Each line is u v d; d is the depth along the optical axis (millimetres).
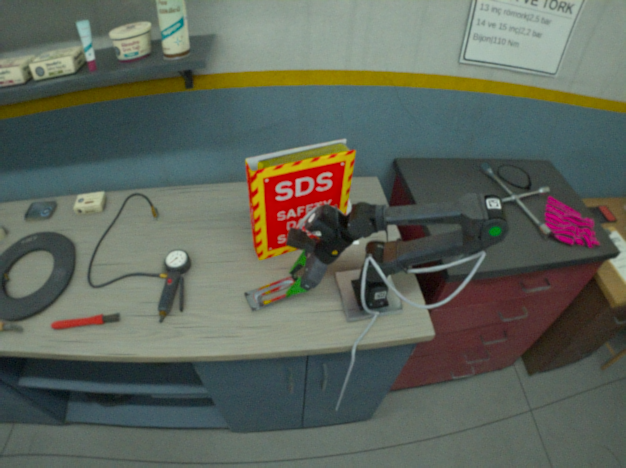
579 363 1718
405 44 984
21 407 1142
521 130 1241
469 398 1620
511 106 1163
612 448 1380
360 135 1200
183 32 728
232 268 1010
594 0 882
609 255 996
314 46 967
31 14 751
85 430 1396
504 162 1311
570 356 1538
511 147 1296
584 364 1711
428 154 1285
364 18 920
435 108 1151
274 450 1442
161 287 952
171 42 728
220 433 1479
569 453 1375
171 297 906
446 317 1127
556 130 1251
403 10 908
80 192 1206
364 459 1424
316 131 1171
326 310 930
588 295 1292
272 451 1438
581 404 1545
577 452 1375
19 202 1166
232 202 1199
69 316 860
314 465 1402
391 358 1004
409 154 1277
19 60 707
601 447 1385
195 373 1189
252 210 919
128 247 1043
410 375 1465
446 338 1245
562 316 1457
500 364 1590
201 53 782
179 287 956
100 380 1126
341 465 1404
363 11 905
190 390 1143
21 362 1105
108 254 1020
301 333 881
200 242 1072
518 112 1182
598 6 895
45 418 1250
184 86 1000
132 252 1031
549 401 1575
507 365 1628
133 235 1078
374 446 1466
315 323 902
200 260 1024
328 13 901
